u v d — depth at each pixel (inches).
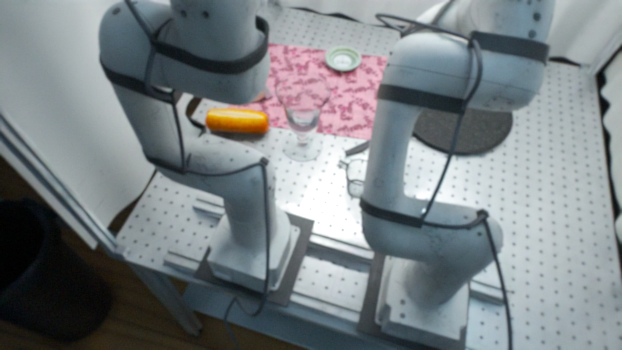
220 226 28.00
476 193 35.07
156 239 32.10
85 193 28.96
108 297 55.40
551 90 42.19
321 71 43.05
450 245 19.19
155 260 31.14
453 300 25.43
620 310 29.81
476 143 37.91
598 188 35.62
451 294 23.44
